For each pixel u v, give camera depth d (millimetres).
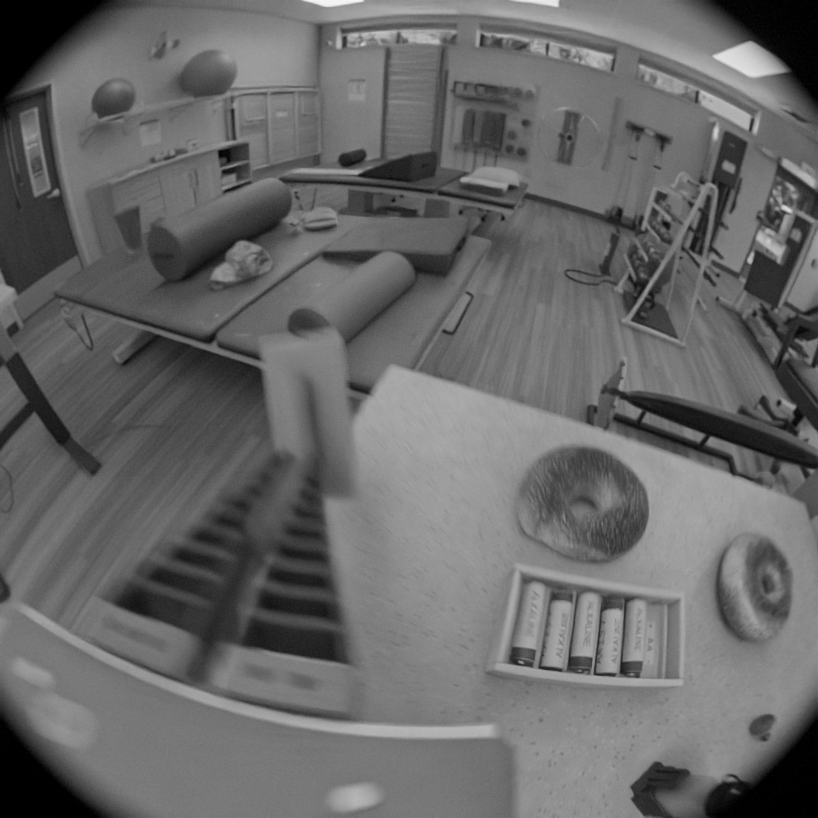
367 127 4874
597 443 302
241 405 1540
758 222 3343
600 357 1968
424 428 304
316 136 5012
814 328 1182
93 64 1401
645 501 227
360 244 1350
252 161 4054
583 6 1926
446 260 1231
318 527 117
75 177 1988
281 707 61
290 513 123
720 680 146
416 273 1288
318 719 60
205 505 1182
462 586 213
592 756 129
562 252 3203
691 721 131
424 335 1008
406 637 189
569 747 136
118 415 1441
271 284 1213
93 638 58
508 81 3690
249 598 84
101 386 1573
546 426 314
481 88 3816
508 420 316
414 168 2481
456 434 302
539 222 3924
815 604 164
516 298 2376
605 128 3664
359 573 216
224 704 58
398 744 51
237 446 1382
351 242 1383
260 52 3113
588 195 4470
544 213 4324
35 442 1254
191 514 1149
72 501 1087
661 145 3327
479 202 2415
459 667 176
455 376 1752
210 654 75
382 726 60
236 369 1709
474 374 1772
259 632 82
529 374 1802
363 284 1008
